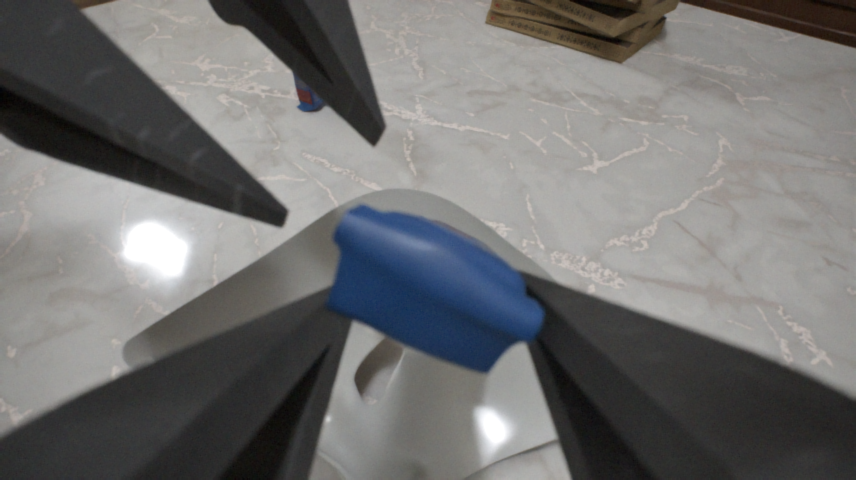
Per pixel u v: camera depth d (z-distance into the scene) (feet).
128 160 0.343
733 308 0.885
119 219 1.098
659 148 1.255
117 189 1.178
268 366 0.230
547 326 0.287
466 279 0.260
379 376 0.801
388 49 1.730
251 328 0.264
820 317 0.867
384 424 0.655
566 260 0.979
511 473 0.687
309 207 1.114
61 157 0.351
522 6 1.762
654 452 0.170
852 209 1.071
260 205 0.342
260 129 1.361
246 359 0.223
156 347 0.549
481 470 0.691
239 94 1.512
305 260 0.737
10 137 0.366
